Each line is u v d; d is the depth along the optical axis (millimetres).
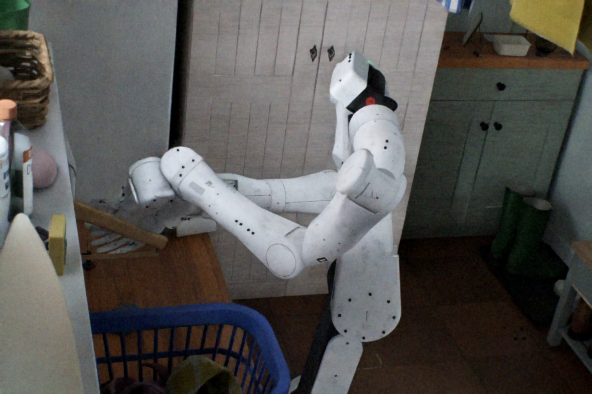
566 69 3986
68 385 1059
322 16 3220
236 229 1970
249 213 1964
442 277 4065
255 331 1851
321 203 2222
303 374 2377
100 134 3156
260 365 3426
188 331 1861
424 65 3427
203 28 3126
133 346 2043
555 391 3510
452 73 3844
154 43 3043
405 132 3554
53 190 1653
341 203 1795
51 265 1248
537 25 1162
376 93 1901
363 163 1751
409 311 3823
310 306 3768
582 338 3637
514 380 3534
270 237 1930
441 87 3864
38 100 1793
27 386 1050
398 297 2111
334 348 2216
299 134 3434
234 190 2002
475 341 3709
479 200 4224
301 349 3533
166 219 2143
